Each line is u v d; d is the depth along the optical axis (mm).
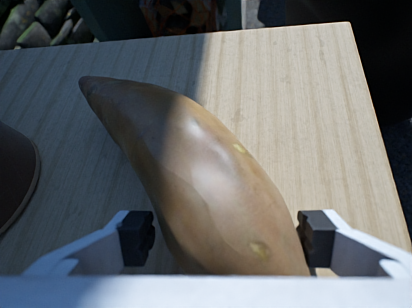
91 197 147
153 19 820
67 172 159
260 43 187
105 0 777
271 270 74
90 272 77
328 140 140
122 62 203
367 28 549
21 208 146
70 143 170
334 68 164
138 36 1004
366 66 615
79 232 137
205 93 172
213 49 192
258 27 1359
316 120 147
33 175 153
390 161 888
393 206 118
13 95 206
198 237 78
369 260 72
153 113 104
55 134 176
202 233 77
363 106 146
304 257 88
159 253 125
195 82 178
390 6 476
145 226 95
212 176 85
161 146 92
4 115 196
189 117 98
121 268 88
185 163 87
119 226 87
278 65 173
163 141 93
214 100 167
